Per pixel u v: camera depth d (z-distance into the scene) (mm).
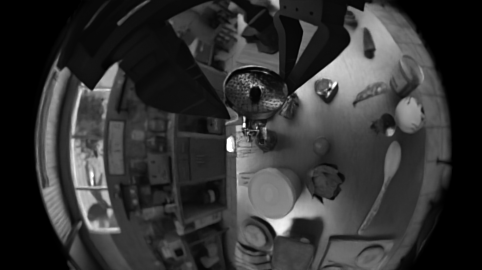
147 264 1025
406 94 80
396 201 108
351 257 157
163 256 1349
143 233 1232
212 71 1760
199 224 1733
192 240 1914
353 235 187
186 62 58
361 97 208
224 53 2179
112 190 1014
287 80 83
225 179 1989
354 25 149
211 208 1817
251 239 446
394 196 119
